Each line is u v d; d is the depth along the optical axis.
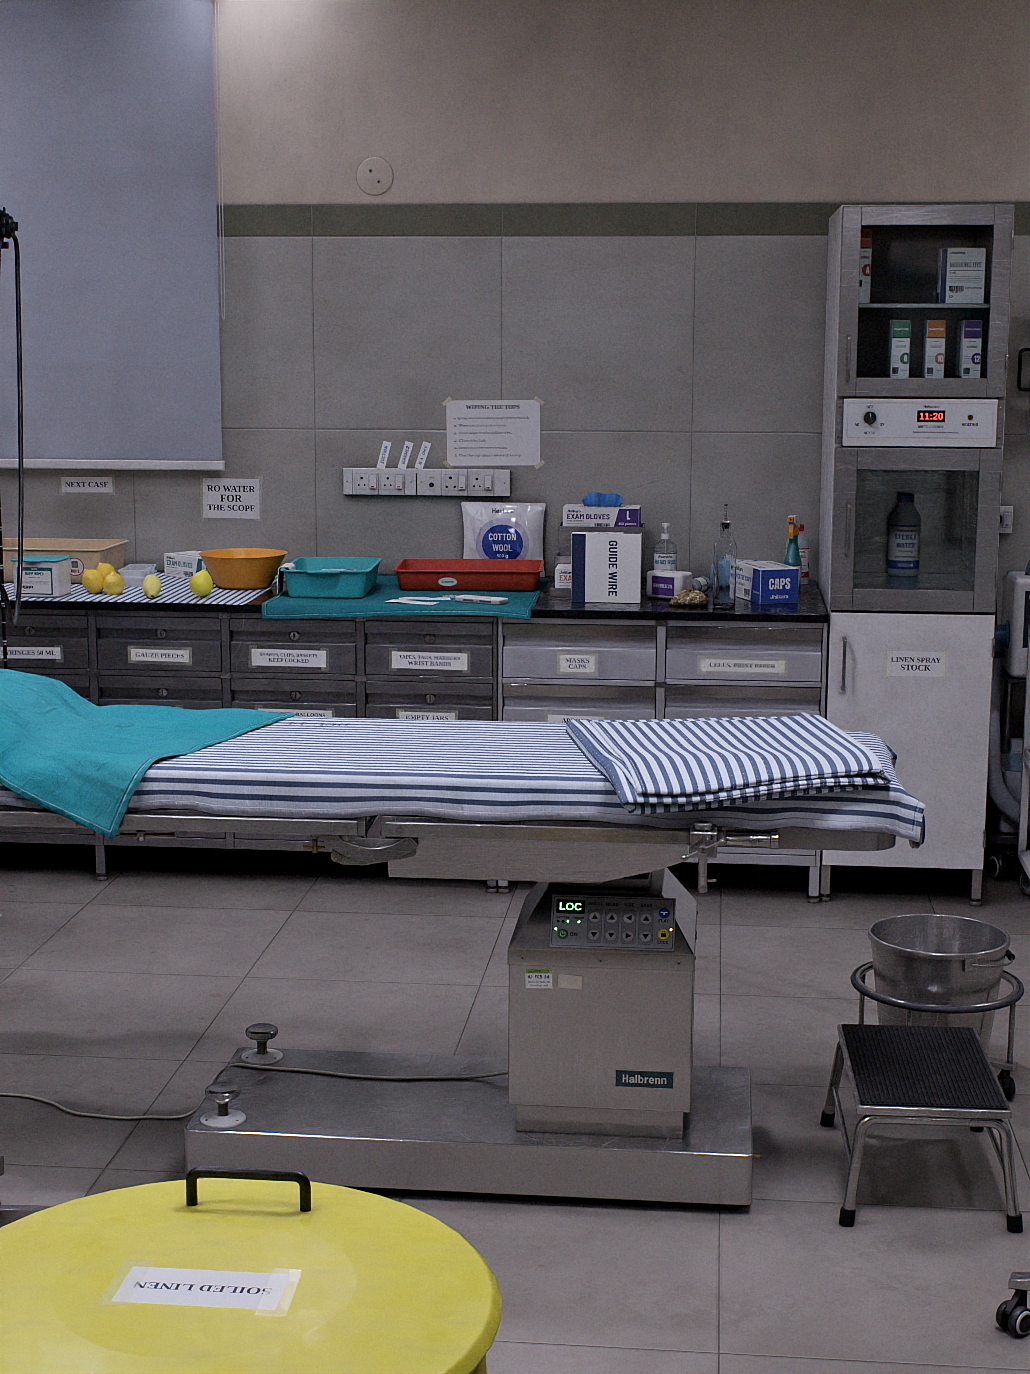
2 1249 1.689
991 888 6.004
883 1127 4.214
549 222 6.319
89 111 6.347
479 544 6.469
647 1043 3.803
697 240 6.282
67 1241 1.694
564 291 6.352
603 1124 3.856
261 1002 4.981
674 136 6.239
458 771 3.691
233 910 5.760
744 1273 3.565
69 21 6.304
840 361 5.560
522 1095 3.848
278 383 6.499
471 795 3.659
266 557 6.092
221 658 5.905
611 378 6.385
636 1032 3.802
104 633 5.953
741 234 6.264
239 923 5.636
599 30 6.206
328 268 6.417
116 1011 4.913
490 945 5.442
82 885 6.012
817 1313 3.421
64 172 6.390
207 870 6.180
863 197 6.212
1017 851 5.935
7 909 5.765
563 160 6.287
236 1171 1.755
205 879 6.080
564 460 6.447
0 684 3.991
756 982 5.141
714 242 6.277
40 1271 1.638
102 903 5.826
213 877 6.103
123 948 5.408
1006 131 6.134
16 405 6.541
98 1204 1.777
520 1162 3.819
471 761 3.780
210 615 5.879
